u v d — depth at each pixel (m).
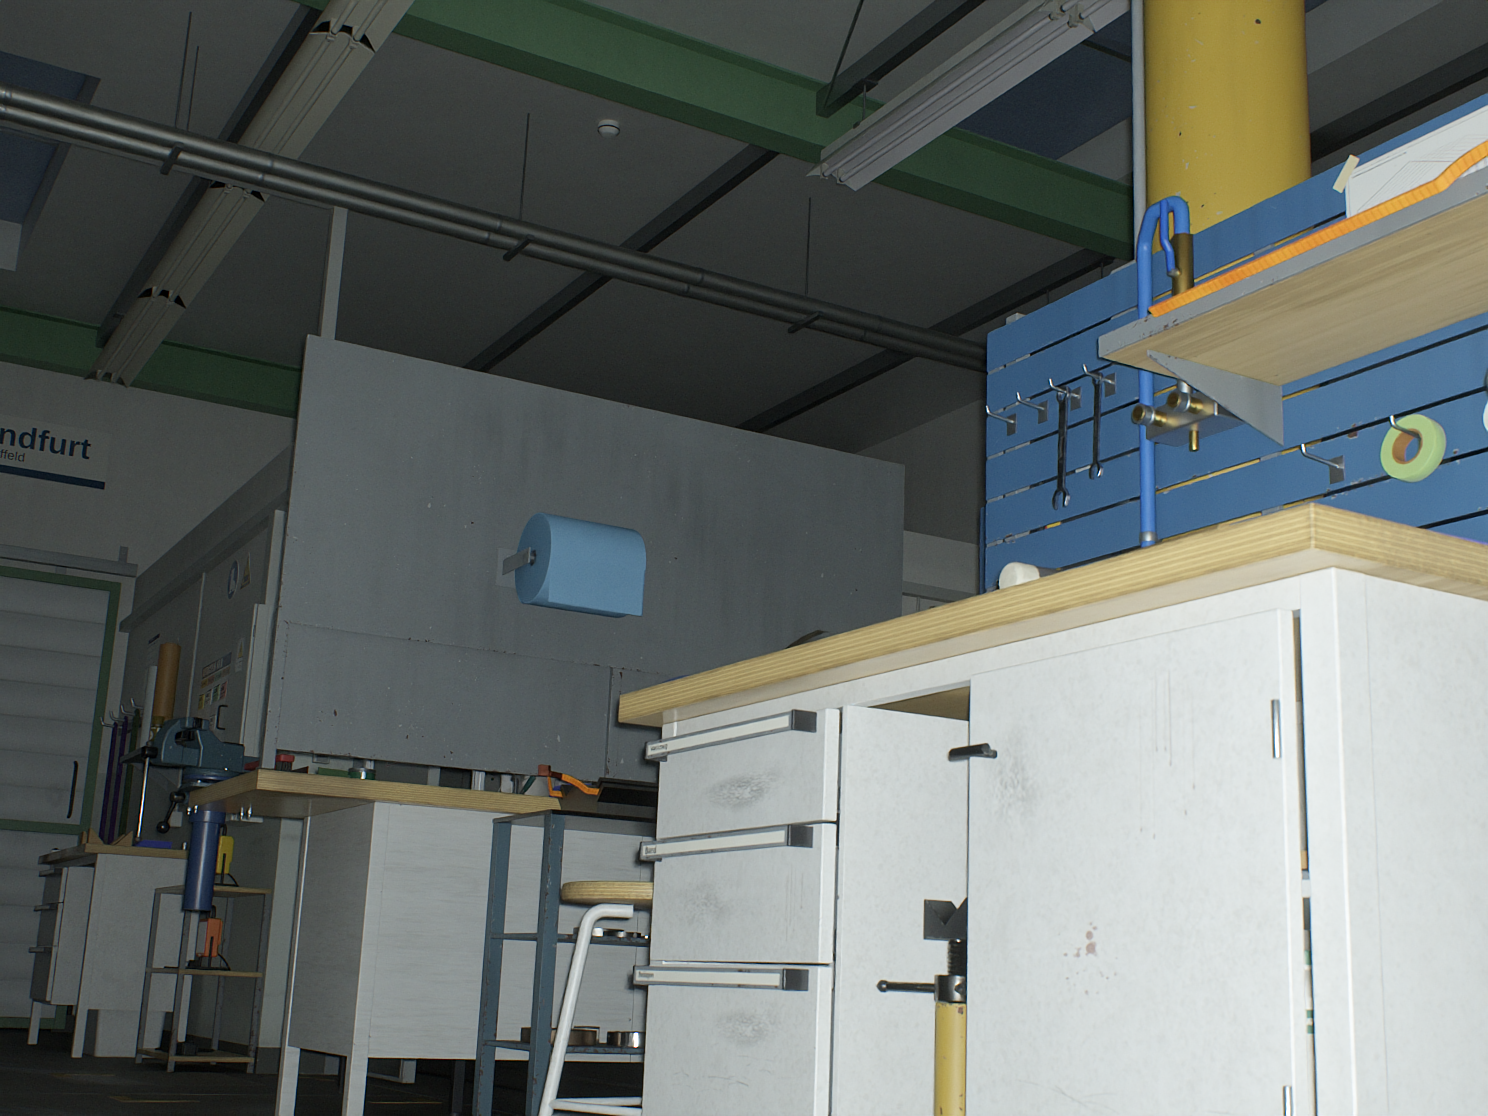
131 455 10.856
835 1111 1.999
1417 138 2.227
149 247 9.478
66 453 10.641
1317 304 2.089
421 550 4.377
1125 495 2.610
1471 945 1.487
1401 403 2.184
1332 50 7.185
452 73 7.560
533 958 4.395
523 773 4.424
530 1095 3.890
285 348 10.977
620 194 8.649
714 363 10.928
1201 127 2.858
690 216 8.584
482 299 10.055
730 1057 2.177
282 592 4.179
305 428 4.283
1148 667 1.628
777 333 10.388
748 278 9.604
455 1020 4.265
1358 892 1.424
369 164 8.440
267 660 7.413
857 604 5.019
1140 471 2.550
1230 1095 1.463
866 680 2.084
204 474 11.064
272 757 4.097
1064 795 1.704
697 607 4.749
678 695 2.374
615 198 8.695
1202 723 1.557
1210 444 2.469
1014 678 1.800
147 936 7.663
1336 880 1.428
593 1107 2.736
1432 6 6.758
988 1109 1.731
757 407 11.718
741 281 8.170
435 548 4.397
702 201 8.415
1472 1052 1.463
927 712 2.329
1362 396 2.241
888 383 11.156
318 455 4.288
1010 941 1.741
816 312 8.339
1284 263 2.020
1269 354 2.254
